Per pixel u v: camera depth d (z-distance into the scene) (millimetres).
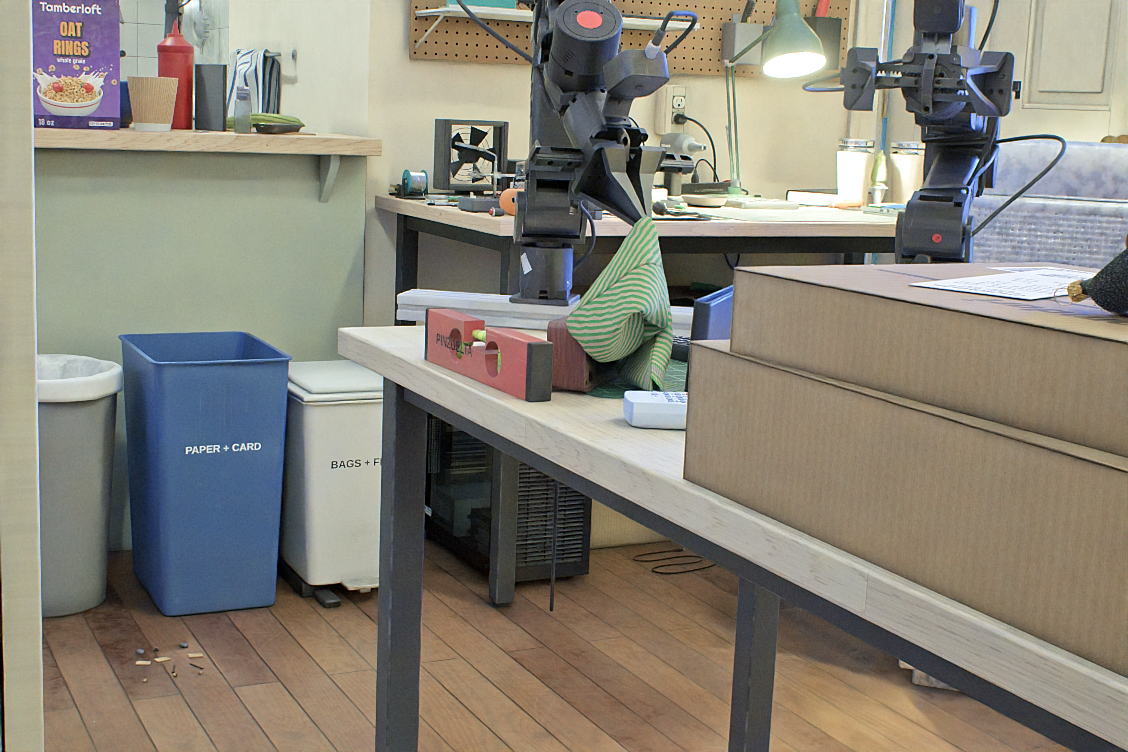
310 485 3019
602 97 1423
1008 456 782
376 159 3519
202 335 3198
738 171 3763
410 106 3534
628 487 1124
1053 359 773
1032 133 3660
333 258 3452
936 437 832
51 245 3175
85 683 2592
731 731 2001
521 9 3453
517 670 2741
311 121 3868
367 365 1629
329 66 3724
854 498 899
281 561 3223
